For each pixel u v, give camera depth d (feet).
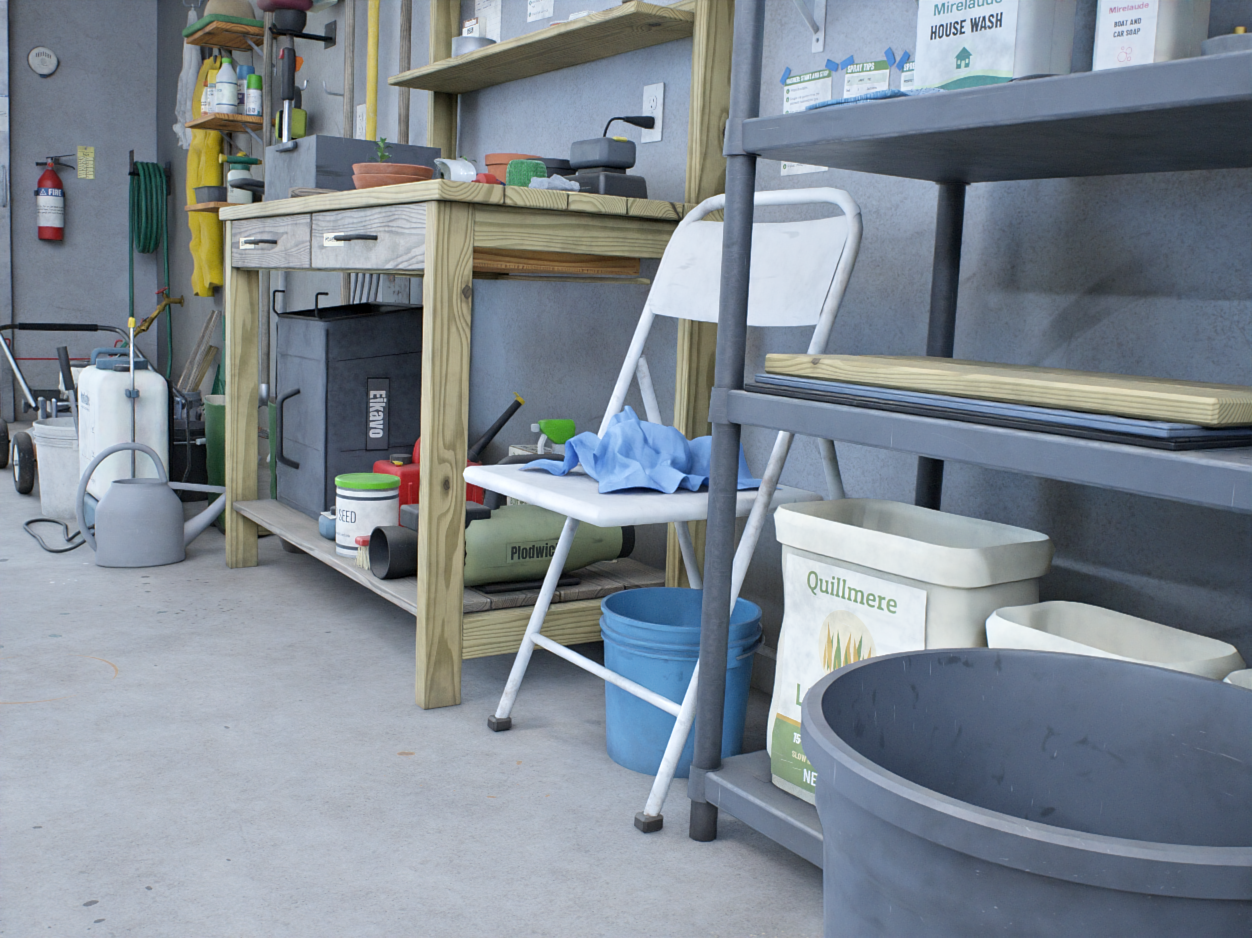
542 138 9.353
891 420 4.269
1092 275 5.405
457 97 10.423
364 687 7.160
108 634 7.952
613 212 6.923
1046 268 5.606
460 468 6.730
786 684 5.000
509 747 6.326
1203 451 3.481
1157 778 3.239
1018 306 5.747
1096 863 2.155
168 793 5.545
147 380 10.394
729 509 5.113
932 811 2.315
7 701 6.614
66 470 11.518
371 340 9.029
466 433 6.719
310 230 8.070
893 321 6.417
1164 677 3.240
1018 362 5.761
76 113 18.815
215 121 14.386
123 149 19.271
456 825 5.370
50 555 10.082
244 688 7.036
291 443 9.570
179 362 18.812
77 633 7.938
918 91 4.695
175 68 18.401
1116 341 5.319
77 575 9.460
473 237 6.580
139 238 19.221
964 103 3.938
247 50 15.214
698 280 6.516
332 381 8.921
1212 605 4.994
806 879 5.010
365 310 10.185
